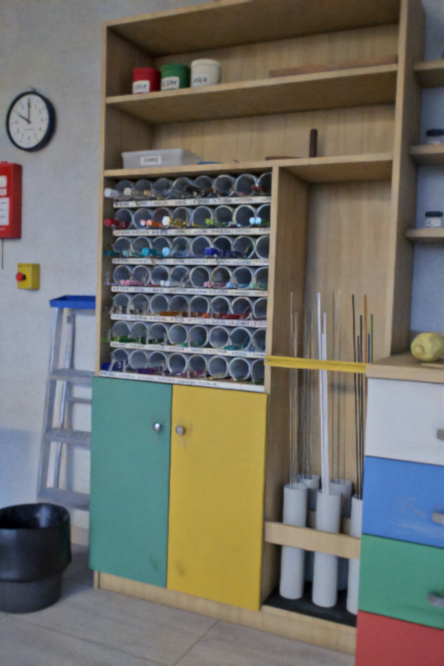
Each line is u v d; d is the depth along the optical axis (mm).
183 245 2252
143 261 2224
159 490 2140
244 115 2285
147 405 2146
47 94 2699
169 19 2103
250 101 2118
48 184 2717
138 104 2194
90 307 2518
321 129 2193
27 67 2737
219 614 2123
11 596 2107
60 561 2150
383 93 1991
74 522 2737
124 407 2184
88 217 2639
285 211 2017
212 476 2055
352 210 2160
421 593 1546
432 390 1515
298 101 2101
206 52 2359
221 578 2058
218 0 2014
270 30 2163
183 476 2100
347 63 1859
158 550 2152
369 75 1836
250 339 2076
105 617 2113
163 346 2206
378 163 1859
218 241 2140
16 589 2104
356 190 2152
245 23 2114
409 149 1915
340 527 2084
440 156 1928
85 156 2632
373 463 1581
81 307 2536
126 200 2250
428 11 2055
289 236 2063
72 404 2714
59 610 2149
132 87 2331
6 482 2887
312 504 2170
